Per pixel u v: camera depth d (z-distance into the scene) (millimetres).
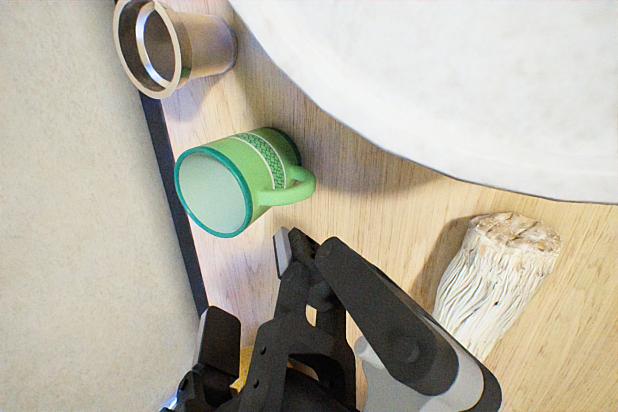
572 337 286
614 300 256
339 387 99
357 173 319
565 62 67
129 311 506
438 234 306
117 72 410
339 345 105
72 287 418
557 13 64
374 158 303
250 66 326
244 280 504
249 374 90
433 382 56
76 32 360
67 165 381
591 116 69
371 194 322
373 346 68
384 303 72
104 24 384
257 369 88
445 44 76
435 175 282
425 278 335
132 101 436
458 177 86
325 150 326
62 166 377
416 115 89
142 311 529
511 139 81
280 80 316
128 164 451
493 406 63
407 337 61
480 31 71
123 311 496
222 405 105
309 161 342
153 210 505
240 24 310
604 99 67
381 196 318
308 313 460
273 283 470
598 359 283
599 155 73
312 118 317
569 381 306
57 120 362
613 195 71
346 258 94
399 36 81
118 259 469
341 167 326
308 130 325
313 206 367
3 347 363
